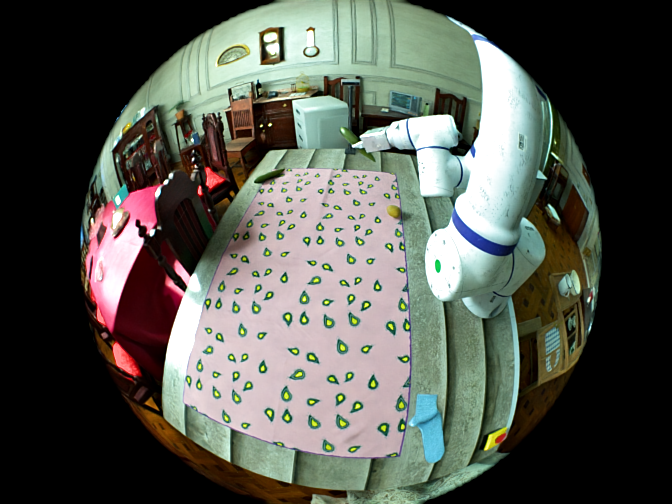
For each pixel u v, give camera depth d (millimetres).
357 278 650
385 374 478
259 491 434
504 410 337
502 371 430
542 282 1398
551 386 655
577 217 1497
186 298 600
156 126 1857
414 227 776
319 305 599
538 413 499
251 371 477
